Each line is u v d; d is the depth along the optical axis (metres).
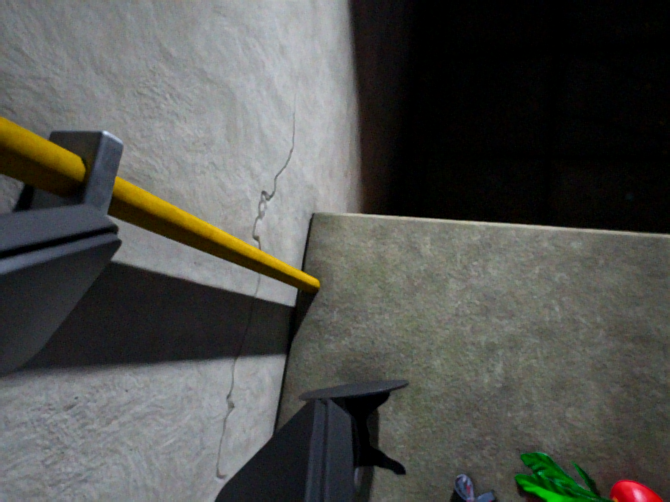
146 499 0.279
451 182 1.356
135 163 0.238
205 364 0.332
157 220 0.219
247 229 0.375
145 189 0.247
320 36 0.502
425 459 0.431
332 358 0.482
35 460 0.197
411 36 1.227
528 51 1.368
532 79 1.347
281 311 0.475
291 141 0.451
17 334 0.055
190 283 0.301
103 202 0.178
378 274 0.487
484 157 1.340
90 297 0.217
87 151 0.175
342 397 0.376
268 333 0.446
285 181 0.446
